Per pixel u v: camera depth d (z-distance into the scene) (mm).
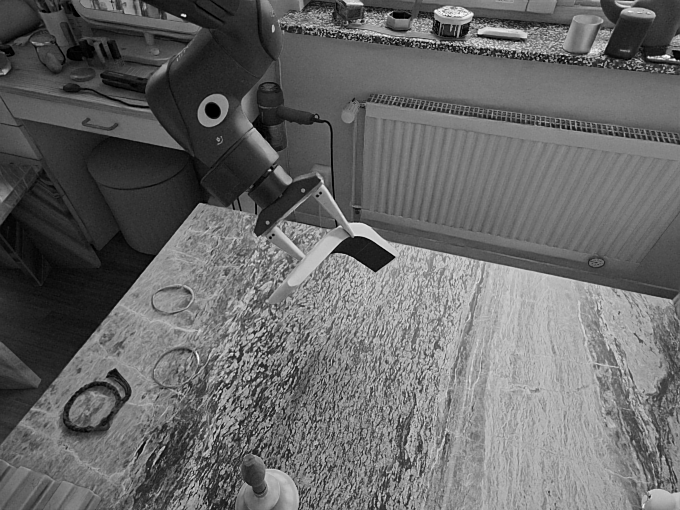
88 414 662
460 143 1414
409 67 1394
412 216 1686
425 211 1650
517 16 1301
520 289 823
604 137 1269
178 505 578
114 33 1601
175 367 713
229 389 687
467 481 597
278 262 870
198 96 532
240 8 442
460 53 1321
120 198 1618
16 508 543
